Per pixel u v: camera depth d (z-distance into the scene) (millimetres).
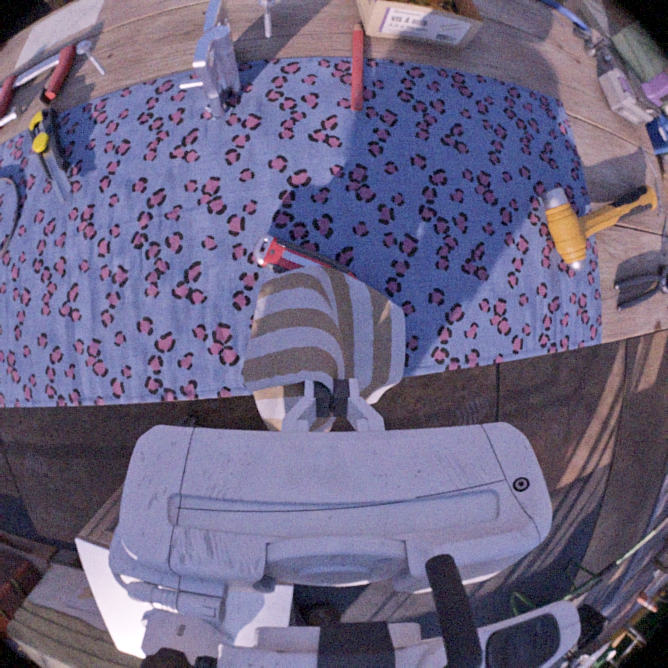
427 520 119
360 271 322
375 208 318
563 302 352
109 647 635
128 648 414
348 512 123
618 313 367
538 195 336
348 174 312
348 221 317
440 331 336
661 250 376
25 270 280
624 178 354
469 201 327
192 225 301
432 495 126
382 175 316
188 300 307
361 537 101
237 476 133
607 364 1341
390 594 1327
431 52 308
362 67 295
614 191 353
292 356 215
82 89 264
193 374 313
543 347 353
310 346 211
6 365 285
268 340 246
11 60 224
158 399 312
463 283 334
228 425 1164
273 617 432
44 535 1106
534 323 348
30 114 255
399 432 154
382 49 302
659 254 375
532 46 320
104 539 417
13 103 245
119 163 284
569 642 54
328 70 299
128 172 287
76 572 989
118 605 403
